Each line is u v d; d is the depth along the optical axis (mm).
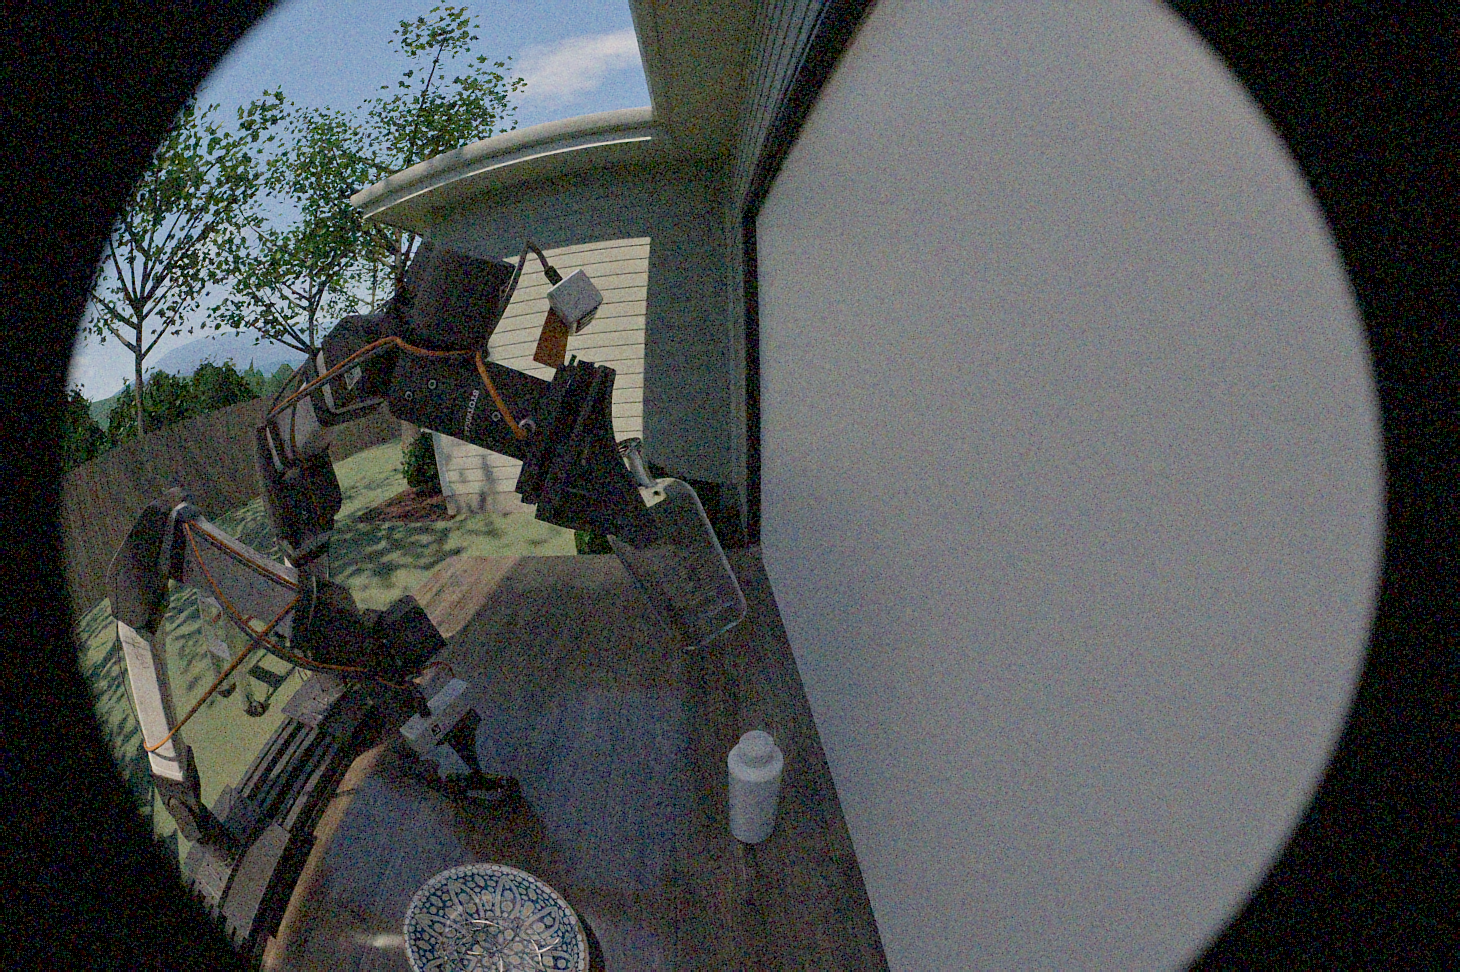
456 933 184
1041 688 134
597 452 258
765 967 204
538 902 249
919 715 244
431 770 283
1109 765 84
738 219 2184
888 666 302
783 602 751
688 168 2630
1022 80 80
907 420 267
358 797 306
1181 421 70
